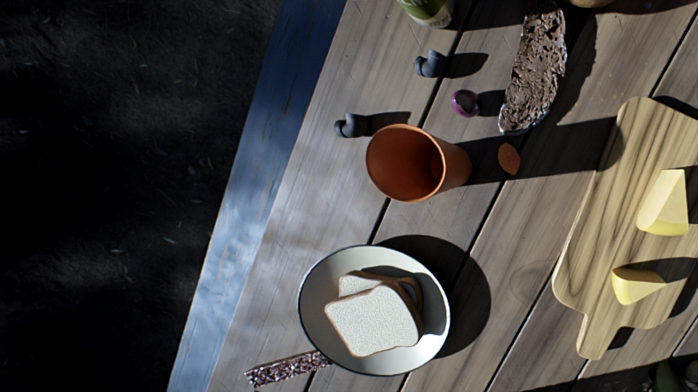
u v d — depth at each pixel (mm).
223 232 609
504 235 342
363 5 282
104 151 958
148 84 923
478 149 319
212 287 632
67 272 1033
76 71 904
